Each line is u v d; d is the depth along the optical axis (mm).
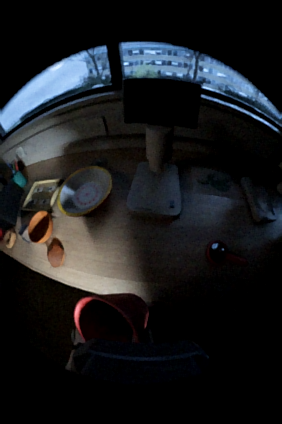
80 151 573
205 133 378
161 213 342
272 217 304
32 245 346
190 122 163
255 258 281
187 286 278
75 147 545
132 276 301
